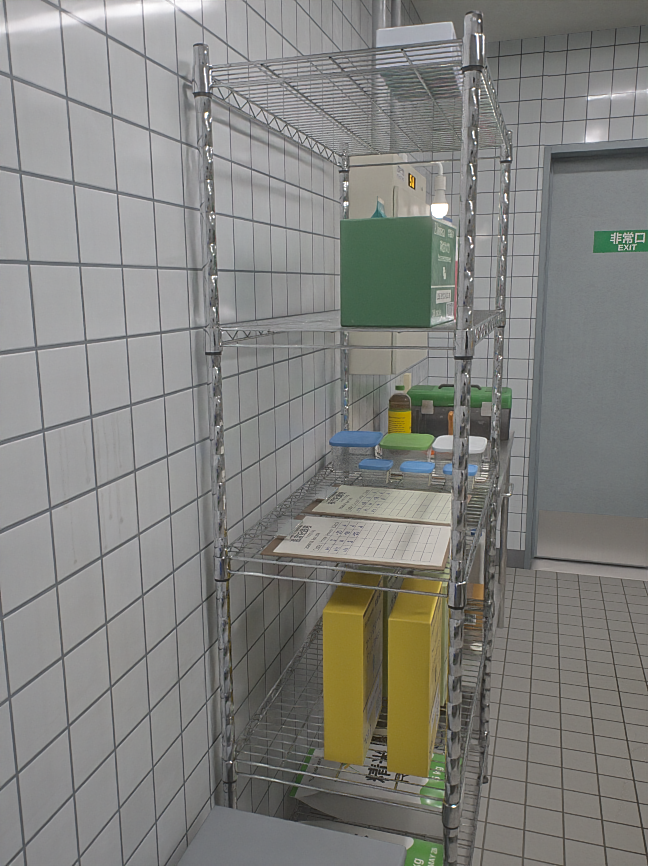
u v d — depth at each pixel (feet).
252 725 5.223
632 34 10.440
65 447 3.019
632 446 11.989
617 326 11.708
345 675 4.377
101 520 3.293
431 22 10.118
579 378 12.027
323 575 6.784
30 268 2.766
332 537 4.529
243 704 5.039
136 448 3.546
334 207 6.548
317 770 6.117
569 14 9.903
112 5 3.192
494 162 11.289
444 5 9.513
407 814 5.666
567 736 7.807
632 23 10.292
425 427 9.348
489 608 6.618
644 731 7.885
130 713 3.617
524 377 11.771
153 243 3.607
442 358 12.097
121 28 3.264
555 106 10.897
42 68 2.781
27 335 2.767
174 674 4.041
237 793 5.015
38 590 2.901
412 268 3.796
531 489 12.063
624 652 9.557
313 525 4.759
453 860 4.204
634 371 11.762
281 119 4.948
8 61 2.610
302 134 5.408
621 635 10.016
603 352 11.843
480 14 3.332
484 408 9.078
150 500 3.698
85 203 3.070
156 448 3.730
